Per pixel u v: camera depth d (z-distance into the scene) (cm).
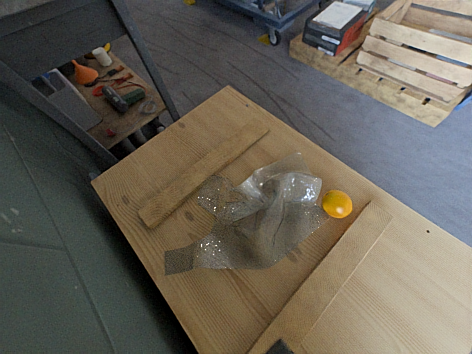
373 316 42.8
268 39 189.3
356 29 154.3
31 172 51.7
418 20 143.6
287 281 46.9
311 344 41.5
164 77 181.1
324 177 58.1
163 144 68.2
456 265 46.1
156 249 52.5
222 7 231.1
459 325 41.6
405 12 144.4
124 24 80.0
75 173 75.7
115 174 64.1
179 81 176.9
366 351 40.5
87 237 50.2
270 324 41.7
